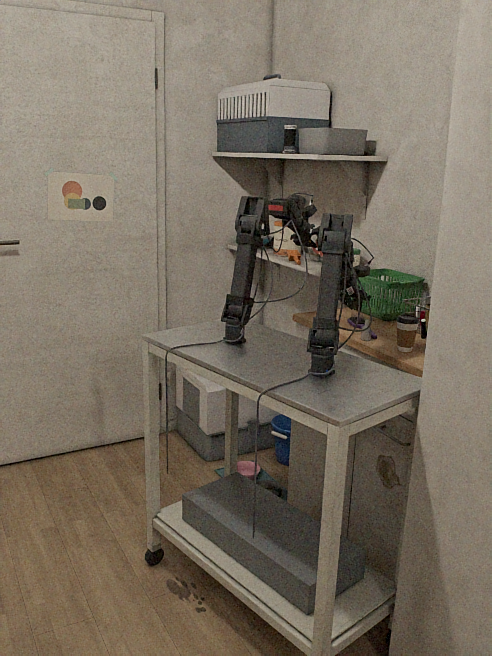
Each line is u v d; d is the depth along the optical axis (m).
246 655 1.814
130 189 2.823
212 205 3.075
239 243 1.899
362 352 1.968
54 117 2.585
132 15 2.640
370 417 1.448
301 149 2.452
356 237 2.599
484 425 1.350
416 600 1.614
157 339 1.930
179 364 1.839
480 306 1.324
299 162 2.911
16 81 2.478
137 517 2.499
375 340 1.977
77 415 2.984
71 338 2.871
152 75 2.736
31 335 2.777
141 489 2.709
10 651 1.798
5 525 2.415
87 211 2.754
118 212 2.824
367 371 1.689
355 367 1.719
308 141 2.395
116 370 3.022
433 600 1.555
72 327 2.860
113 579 2.128
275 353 1.823
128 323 2.989
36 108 2.541
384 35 2.308
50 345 2.831
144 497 2.646
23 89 2.498
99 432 3.064
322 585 1.505
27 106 2.523
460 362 1.392
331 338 1.621
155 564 2.207
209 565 1.902
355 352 2.000
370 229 2.513
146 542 2.339
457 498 1.445
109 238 2.836
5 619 1.923
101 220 2.795
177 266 3.069
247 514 1.982
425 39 2.131
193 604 2.019
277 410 1.529
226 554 1.937
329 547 1.463
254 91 2.570
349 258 1.876
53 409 2.917
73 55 2.556
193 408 3.031
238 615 1.975
